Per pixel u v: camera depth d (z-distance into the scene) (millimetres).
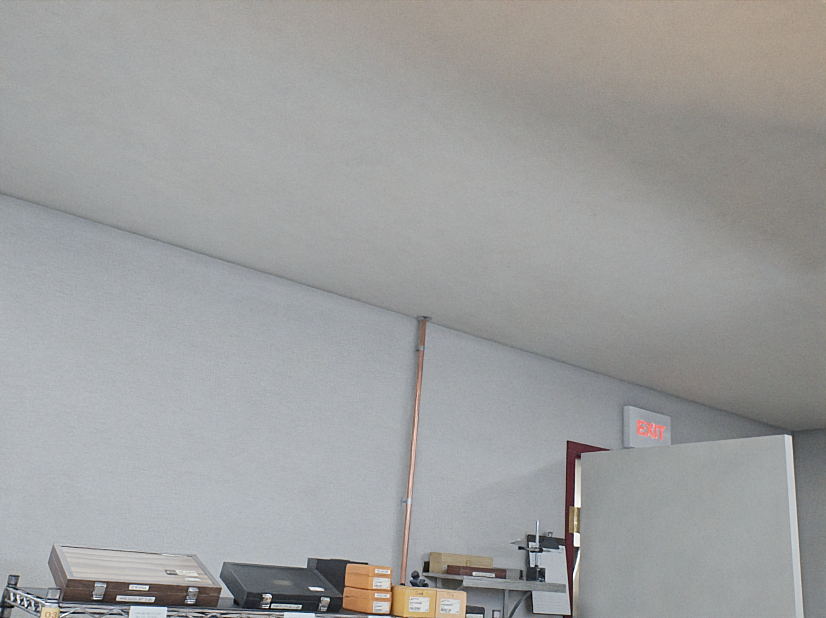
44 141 2009
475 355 3345
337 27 1484
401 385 3081
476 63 1555
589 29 1432
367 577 2031
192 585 1743
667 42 1448
